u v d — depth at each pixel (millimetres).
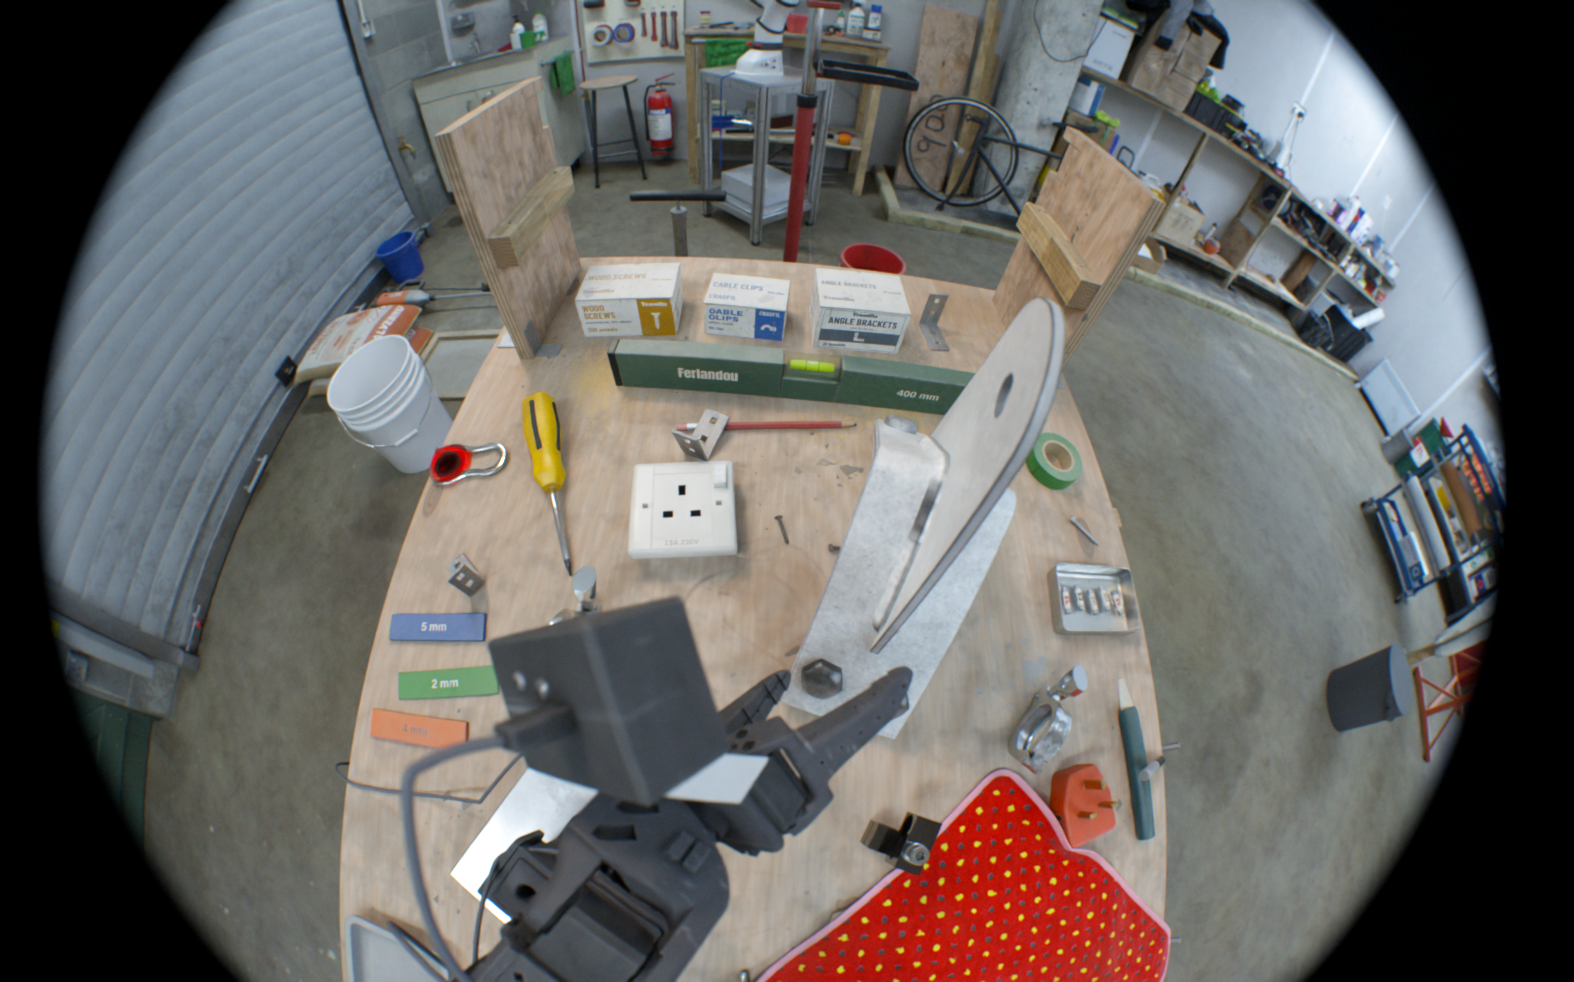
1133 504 1409
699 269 595
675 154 2546
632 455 436
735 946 233
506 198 371
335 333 1356
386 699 296
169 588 765
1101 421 1603
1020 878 254
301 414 1401
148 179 420
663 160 2561
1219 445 1619
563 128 2102
